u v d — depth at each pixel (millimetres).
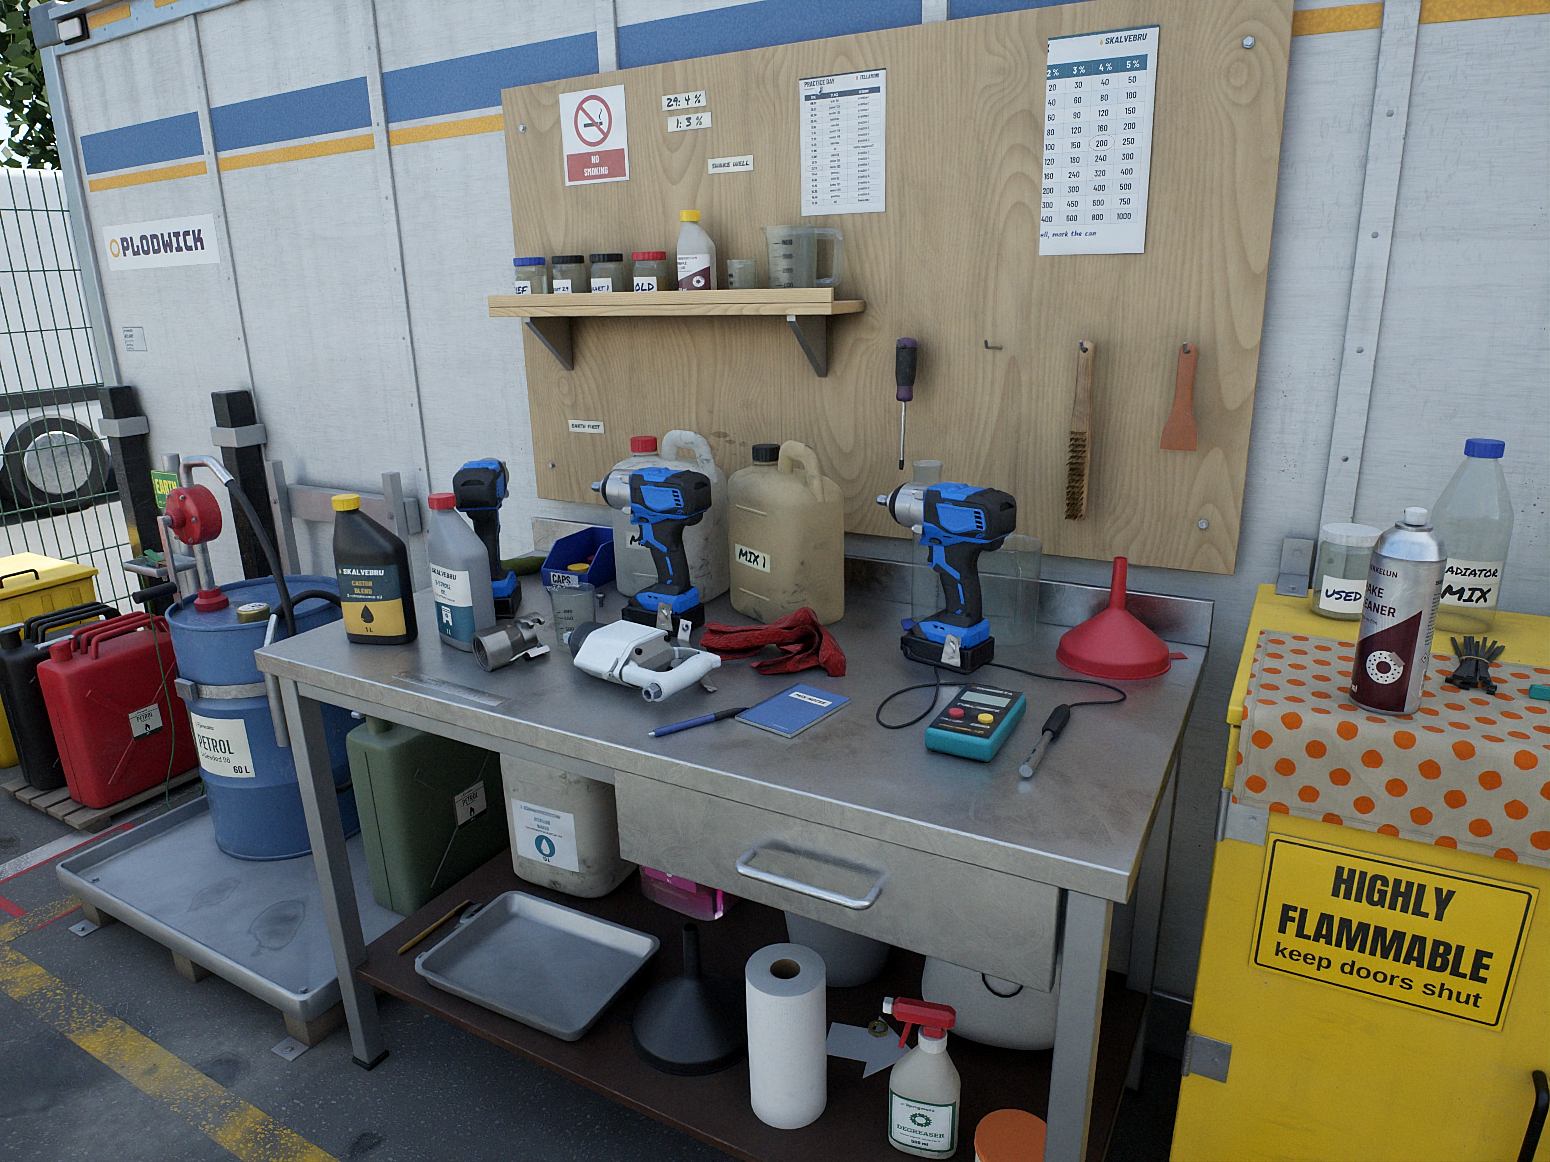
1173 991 1708
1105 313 1424
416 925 1806
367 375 2286
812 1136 1338
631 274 1805
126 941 2104
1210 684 1534
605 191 1784
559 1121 1633
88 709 2496
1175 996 1702
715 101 1631
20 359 6029
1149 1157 1533
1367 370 1309
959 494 1304
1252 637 1184
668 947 1735
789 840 1102
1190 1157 1164
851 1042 1505
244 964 1880
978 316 1516
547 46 1805
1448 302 1249
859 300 1593
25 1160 1551
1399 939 975
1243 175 1290
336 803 1618
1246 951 1060
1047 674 1354
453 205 2020
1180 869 1641
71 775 2563
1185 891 1647
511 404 2089
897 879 1044
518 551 2198
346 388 2335
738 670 1395
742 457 1796
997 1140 1237
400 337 2188
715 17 1631
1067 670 1366
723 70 1608
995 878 984
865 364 1629
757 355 1723
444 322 2120
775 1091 1334
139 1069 1745
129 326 2720
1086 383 1417
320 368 2362
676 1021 1477
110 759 2559
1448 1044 980
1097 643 1354
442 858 2027
